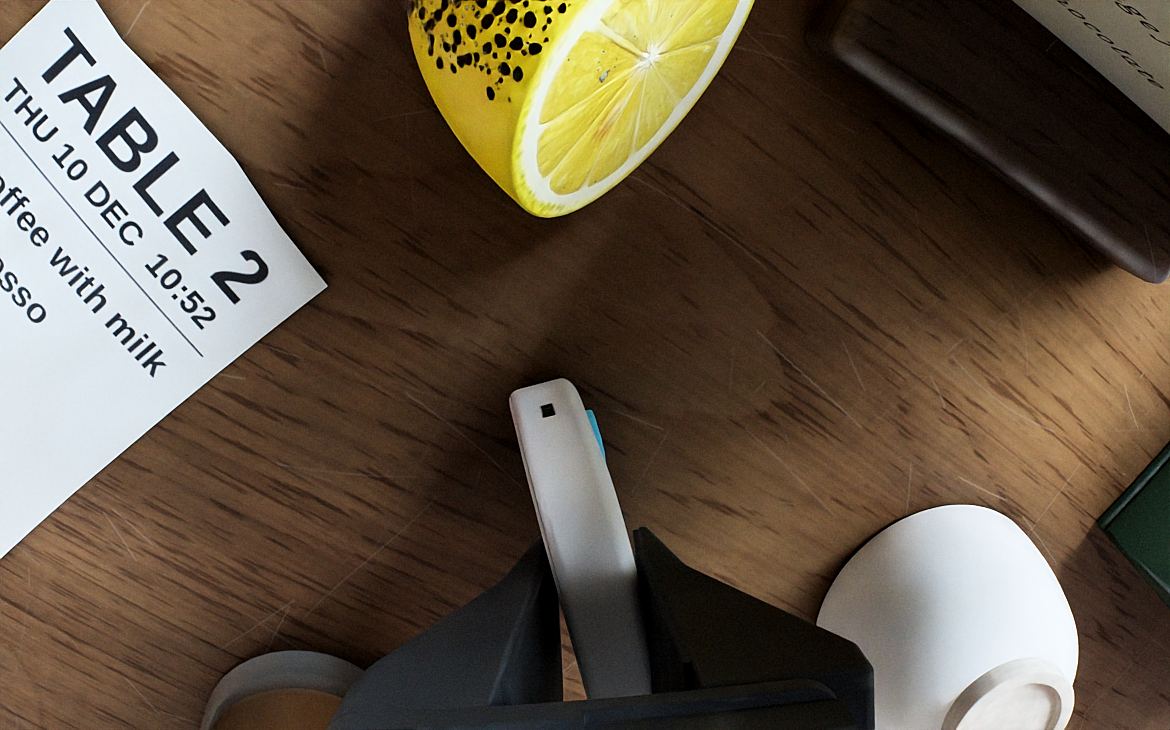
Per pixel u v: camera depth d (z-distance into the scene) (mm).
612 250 210
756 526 241
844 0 187
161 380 203
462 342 212
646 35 156
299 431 213
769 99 204
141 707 232
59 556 214
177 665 229
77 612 219
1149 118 201
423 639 144
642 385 223
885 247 221
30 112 179
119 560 217
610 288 213
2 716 227
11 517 207
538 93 144
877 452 240
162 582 220
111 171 186
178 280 196
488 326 212
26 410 200
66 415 202
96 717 231
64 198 186
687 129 204
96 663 225
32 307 192
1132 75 180
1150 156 204
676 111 187
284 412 211
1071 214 207
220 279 197
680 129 204
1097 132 200
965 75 190
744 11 179
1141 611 279
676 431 228
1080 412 247
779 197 212
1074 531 261
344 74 188
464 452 221
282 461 215
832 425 235
